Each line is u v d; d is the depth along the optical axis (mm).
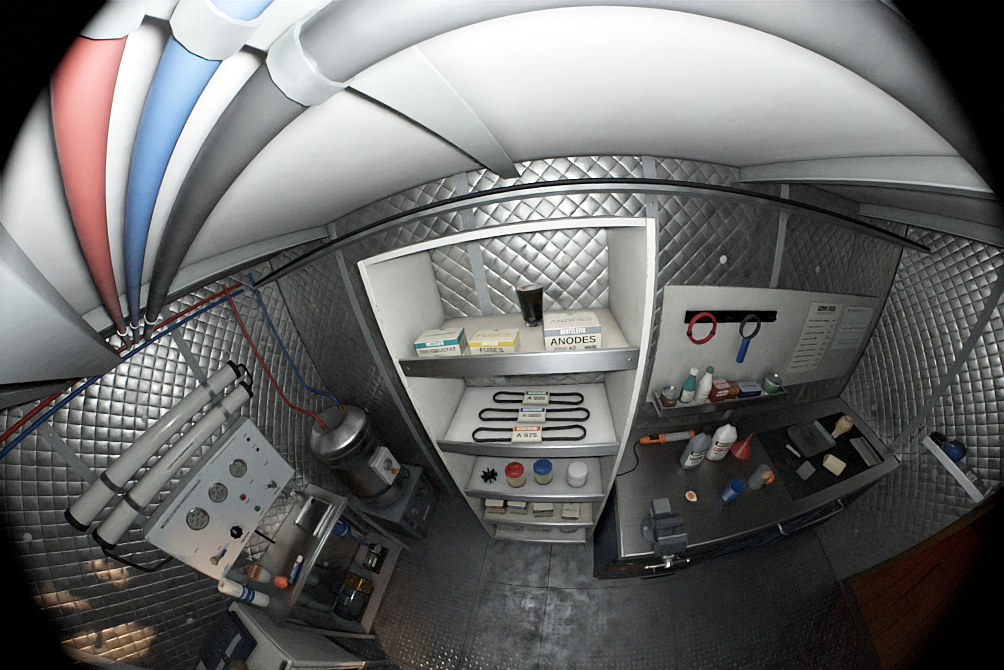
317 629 534
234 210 246
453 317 951
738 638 421
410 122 245
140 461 253
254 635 302
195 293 558
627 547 642
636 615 803
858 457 375
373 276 543
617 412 734
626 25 76
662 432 1039
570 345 600
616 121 301
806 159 196
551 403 937
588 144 461
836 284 461
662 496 769
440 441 812
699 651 472
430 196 712
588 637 768
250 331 861
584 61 138
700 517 632
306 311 1074
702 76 114
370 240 826
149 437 307
